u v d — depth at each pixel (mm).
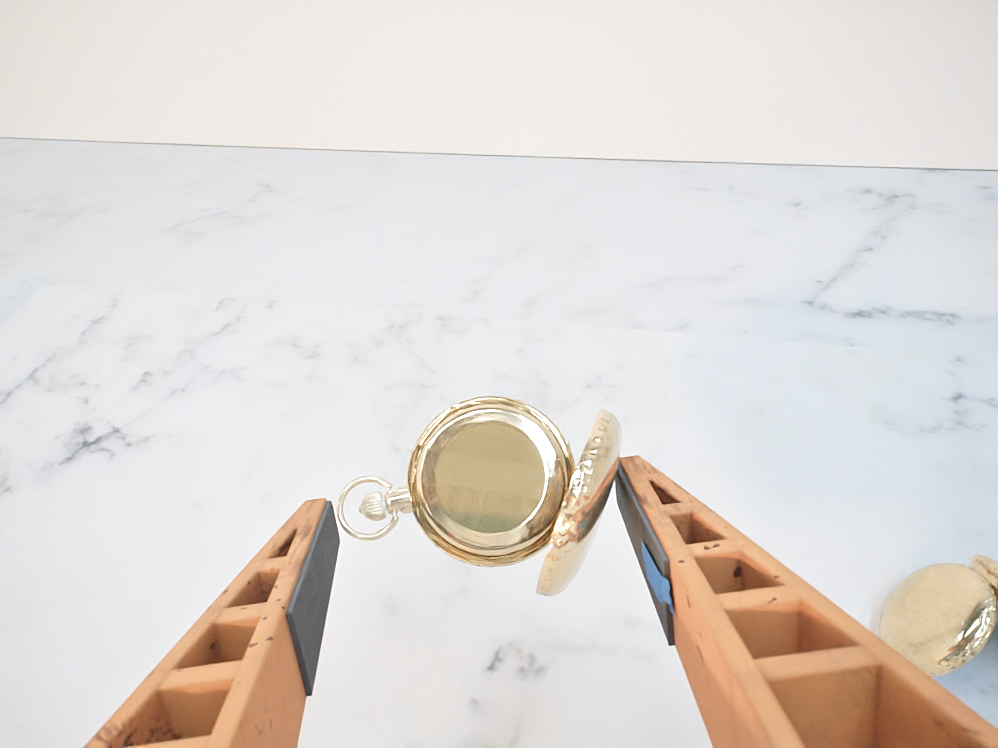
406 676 243
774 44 469
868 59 462
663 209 473
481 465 161
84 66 587
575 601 259
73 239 494
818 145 497
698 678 112
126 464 326
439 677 242
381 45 525
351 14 517
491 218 479
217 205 519
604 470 132
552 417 331
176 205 523
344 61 537
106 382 371
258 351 383
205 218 505
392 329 389
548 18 490
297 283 435
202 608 267
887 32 452
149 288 441
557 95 516
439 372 360
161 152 598
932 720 85
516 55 508
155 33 558
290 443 329
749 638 108
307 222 491
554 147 538
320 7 520
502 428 162
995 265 401
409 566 275
